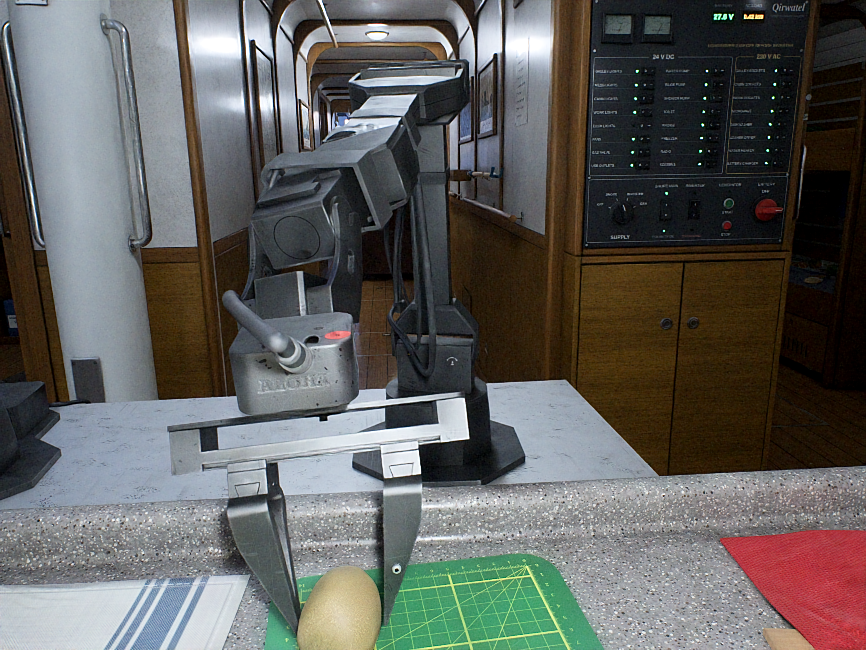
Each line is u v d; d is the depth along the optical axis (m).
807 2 1.786
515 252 2.566
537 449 0.803
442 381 0.765
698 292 1.951
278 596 0.324
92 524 0.424
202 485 0.724
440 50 4.834
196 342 2.006
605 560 0.421
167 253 1.935
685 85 1.815
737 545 0.433
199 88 1.942
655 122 1.833
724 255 1.930
